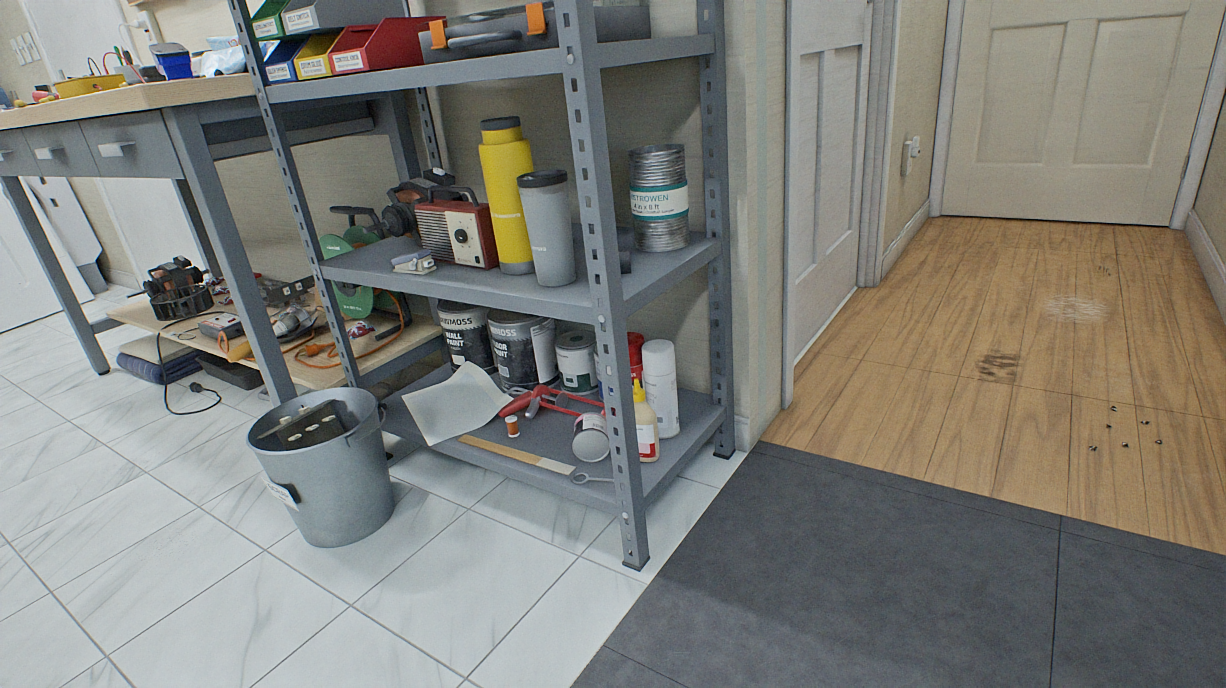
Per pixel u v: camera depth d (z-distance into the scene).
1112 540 1.104
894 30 1.925
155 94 1.110
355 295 1.763
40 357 2.535
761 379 1.451
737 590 1.096
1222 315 1.813
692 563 1.165
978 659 0.928
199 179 1.217
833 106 1.795
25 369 2.429
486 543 1.270
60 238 3.203
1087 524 1.145
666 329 1.455
